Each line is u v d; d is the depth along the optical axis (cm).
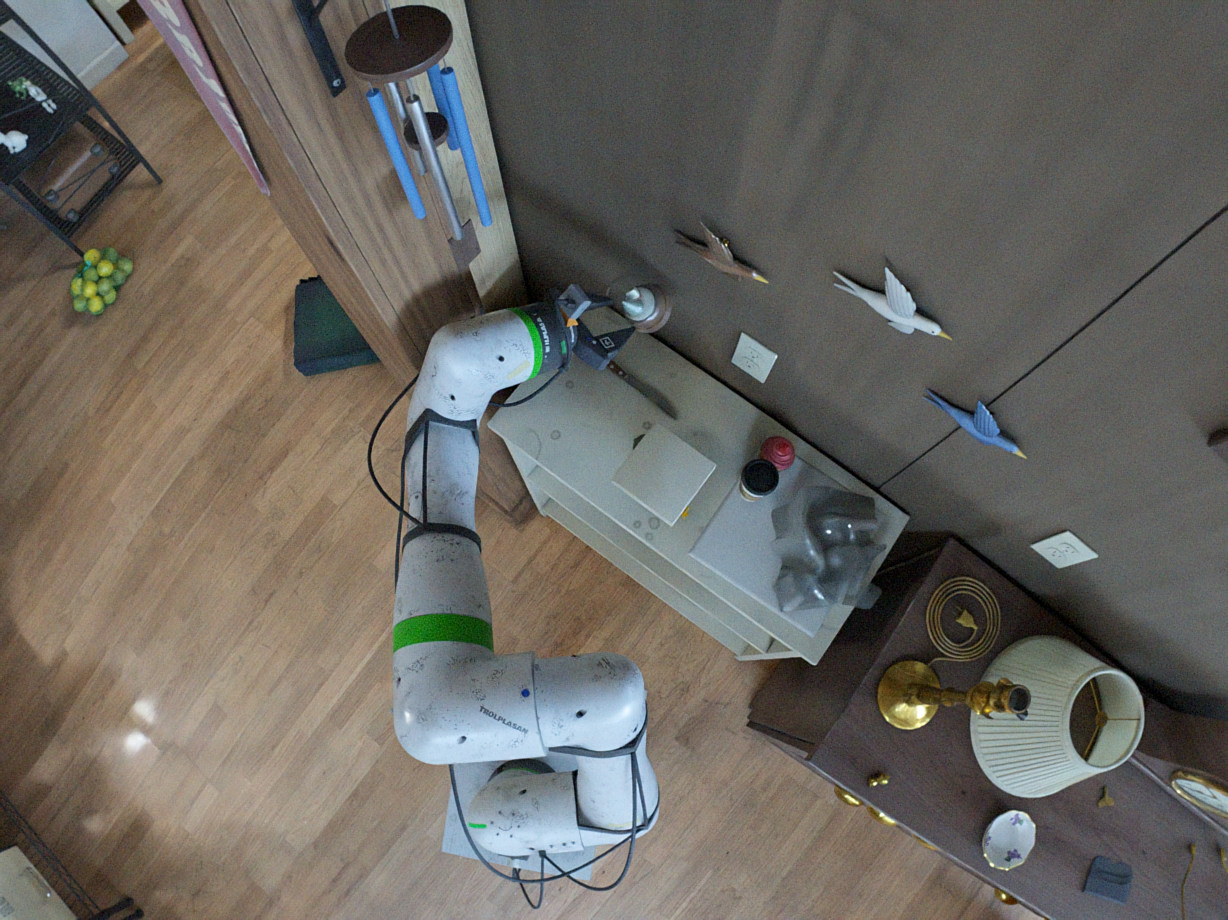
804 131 69.6
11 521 205.0
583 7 72.6
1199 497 69.0
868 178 69.4
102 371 222.0
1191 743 95.8
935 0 46.7
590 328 137.3
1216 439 59.5
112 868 172.5
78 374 221.8
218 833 178.3
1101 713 93.4
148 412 217.3
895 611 127.4
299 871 176.4
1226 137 39.3
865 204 72.9
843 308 91.7
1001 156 55.4
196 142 252.6
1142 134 43.6
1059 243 58.5
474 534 89.1
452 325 88.2
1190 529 74.2
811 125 68.2
